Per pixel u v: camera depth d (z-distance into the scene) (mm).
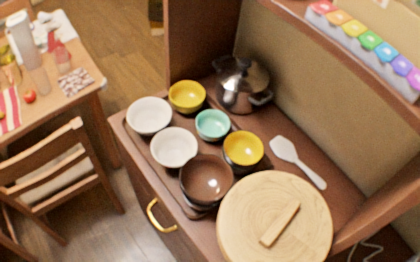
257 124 851
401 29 310
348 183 761
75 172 1161
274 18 724
